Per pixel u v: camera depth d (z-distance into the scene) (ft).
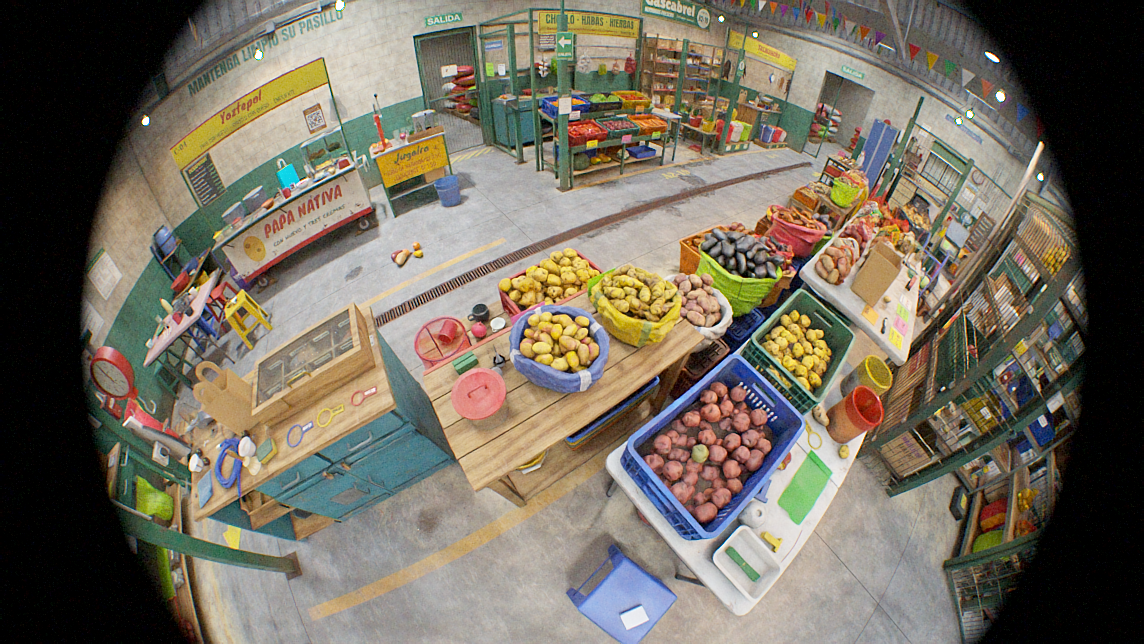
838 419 2.929
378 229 10.213
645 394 4.863
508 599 3.698
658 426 2.986
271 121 7.219
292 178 7.523
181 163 3.194
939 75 6.607
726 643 3.082
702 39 17.026
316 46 6.402
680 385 5.678
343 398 3.018
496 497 4.812
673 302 3.678
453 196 10.717
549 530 4.498
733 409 3.213
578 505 4.789
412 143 9.105
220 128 3.785
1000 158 5.426
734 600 2.036
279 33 4.724
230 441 2.271
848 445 2.958
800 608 3.243
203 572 2.063
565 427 3.247
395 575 3.683
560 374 2.992
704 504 2.488
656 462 2.709
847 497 4.464
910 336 3.280
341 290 8.043
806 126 17.923
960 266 7.089
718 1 14.788
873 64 10.274
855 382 3.180
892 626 2.303
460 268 8.570
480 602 3.615
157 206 4.261
